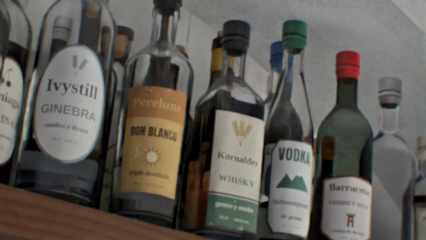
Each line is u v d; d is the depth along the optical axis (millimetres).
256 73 1422
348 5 1239
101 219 887
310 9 1273
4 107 951
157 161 960
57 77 920
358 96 1397
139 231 911
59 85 917
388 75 1330
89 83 927
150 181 953
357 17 1254
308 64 1382
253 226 1014
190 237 950
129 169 959
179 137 984
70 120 907
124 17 1291
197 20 1372
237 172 1021
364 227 1127
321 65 1373
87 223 876
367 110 1413
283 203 1065
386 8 1217
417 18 1227
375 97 1382
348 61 1211
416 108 1359
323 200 1138
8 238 851
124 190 954
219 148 1021
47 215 854
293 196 1069
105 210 1108
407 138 1420
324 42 1325
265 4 1296
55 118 905
